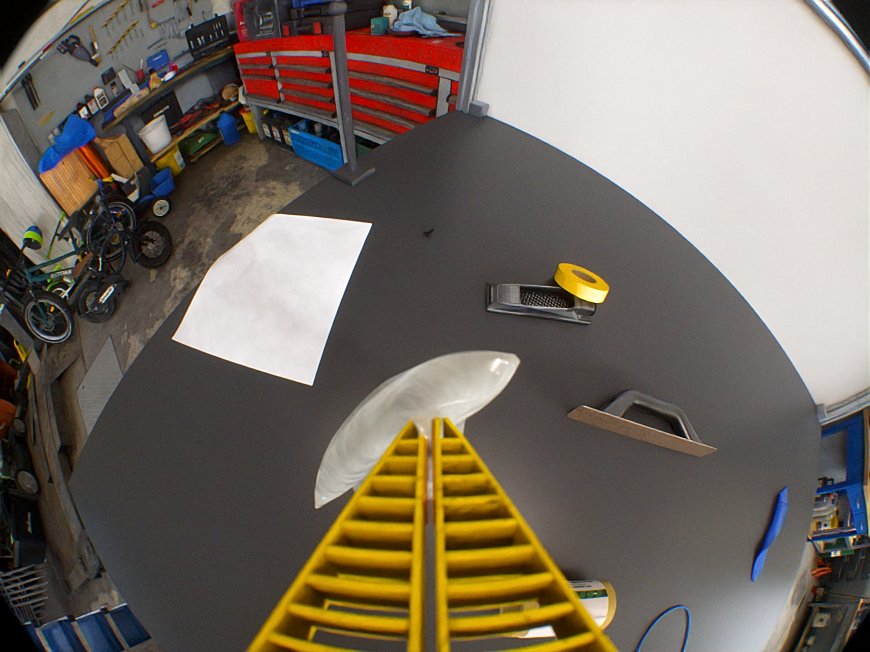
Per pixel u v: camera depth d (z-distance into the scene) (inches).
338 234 16.79
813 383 14.74
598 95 17.36
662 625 7.90
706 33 6.83
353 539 2.53
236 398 12.19
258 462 11.11
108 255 45.34
